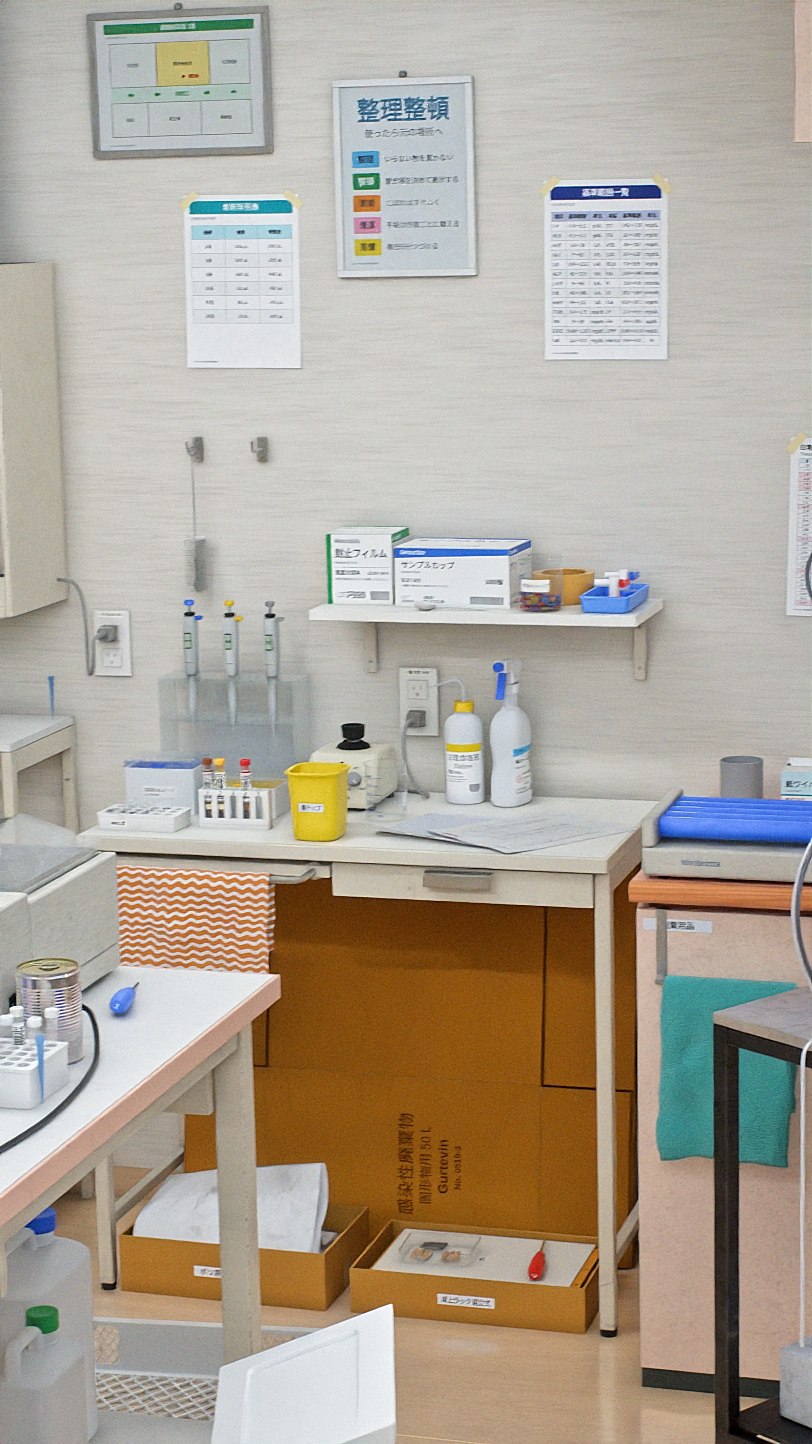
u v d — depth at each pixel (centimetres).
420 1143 492.5
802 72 410.6
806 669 470.6
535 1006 485.4
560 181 468.0
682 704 477.8
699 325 465.6
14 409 481.6
